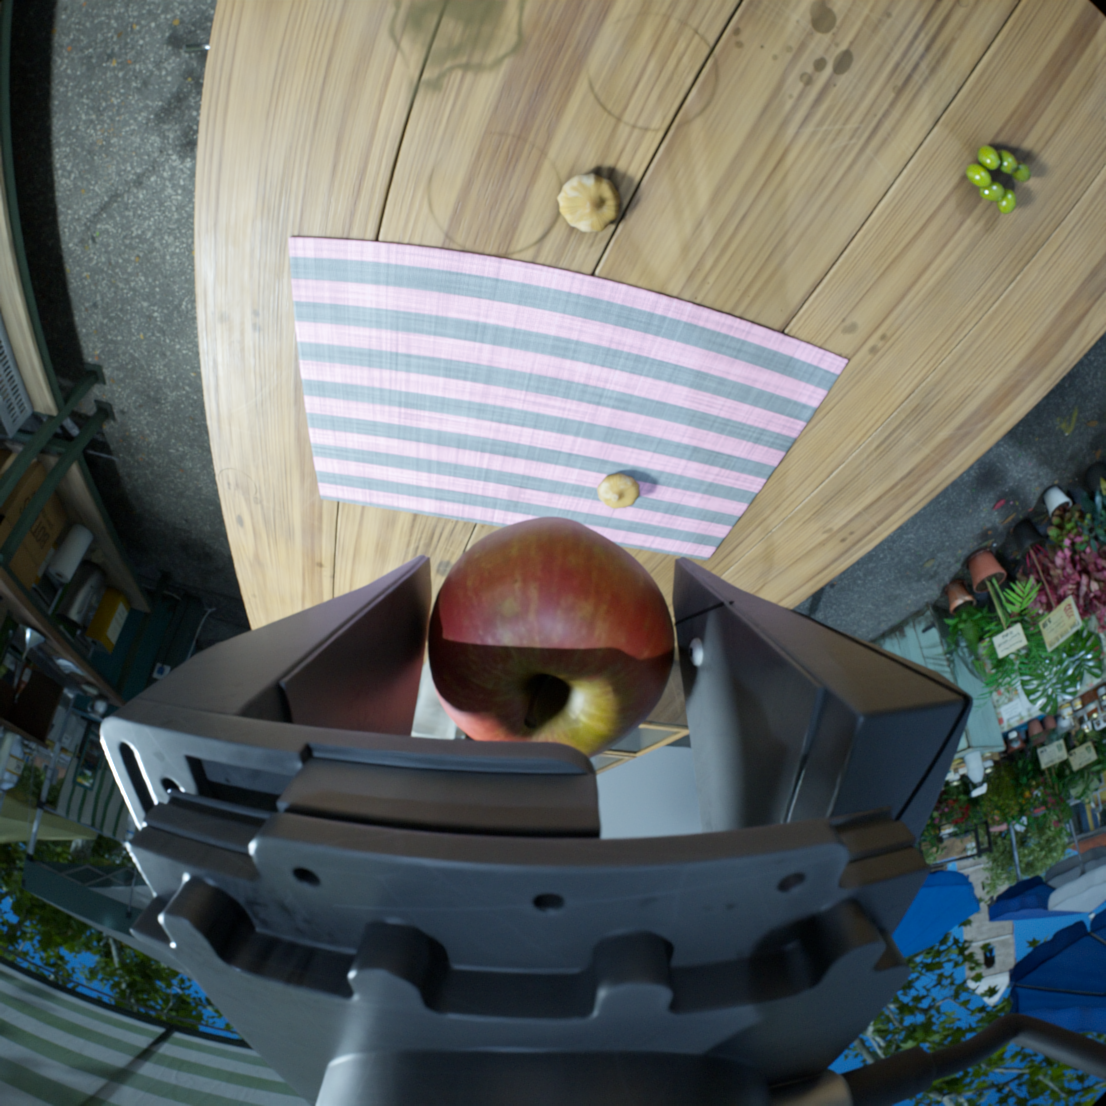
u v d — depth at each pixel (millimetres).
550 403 429
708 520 543
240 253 307
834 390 395
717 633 94
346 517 565
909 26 147
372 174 270
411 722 109
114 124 662
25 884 1722
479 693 103
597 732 106
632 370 398
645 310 353
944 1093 2564
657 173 269
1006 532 1773
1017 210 223
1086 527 1283
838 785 52
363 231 305
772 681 70
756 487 498
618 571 107
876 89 191
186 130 737
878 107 201
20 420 1020
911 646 2292
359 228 303
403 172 271
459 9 182
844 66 184
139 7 437
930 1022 2922
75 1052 647
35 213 774
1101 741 1595
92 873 2705
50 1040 625
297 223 294
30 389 1015
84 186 768
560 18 188
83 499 1444
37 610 1202
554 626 97
